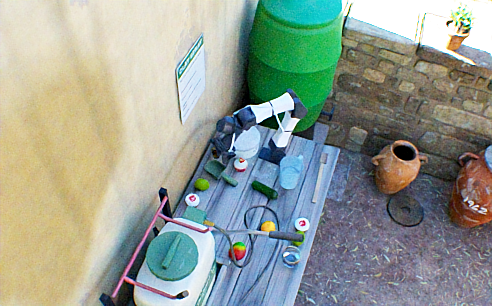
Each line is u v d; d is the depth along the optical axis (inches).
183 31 61.46
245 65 102.61
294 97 77.96
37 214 40.52
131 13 46.29
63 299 50.16
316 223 81.88
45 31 34.02
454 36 91.75
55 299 48.27
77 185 46.32
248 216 82.04
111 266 61.62
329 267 108.08
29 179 37.86
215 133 95.25
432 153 120.04
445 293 105.12
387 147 114.04
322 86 92.24
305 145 92.79
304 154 91.36
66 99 39.83
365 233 114.13
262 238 79.50
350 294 104.13
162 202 62.28
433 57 95.96
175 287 56.40
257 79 93.00
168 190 76.20
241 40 92.63
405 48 96.83
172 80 63.22
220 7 73.11
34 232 40.80
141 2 47.58
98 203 52.28
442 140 114.19
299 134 105.34
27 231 39.64
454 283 106.77
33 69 34.08
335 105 117.81
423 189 123.20
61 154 41.72
